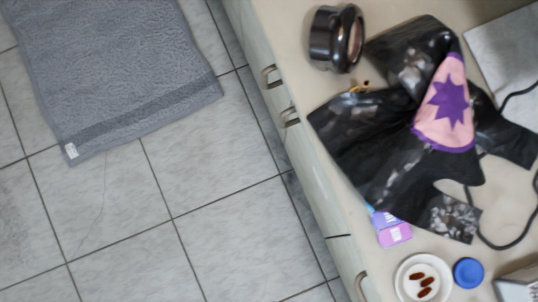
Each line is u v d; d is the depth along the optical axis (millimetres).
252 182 1907
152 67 1938
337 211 1268
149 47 1944
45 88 1925
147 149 1916
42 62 1938
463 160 911
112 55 1941
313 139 1036
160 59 1941
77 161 1901
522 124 1032
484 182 941
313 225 1892
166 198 1899
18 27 1951
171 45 1947
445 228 1015
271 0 1061
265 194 1902
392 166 905
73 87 1928
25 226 1884
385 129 971
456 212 1016
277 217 1894
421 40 938
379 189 912
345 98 1008
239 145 1919
